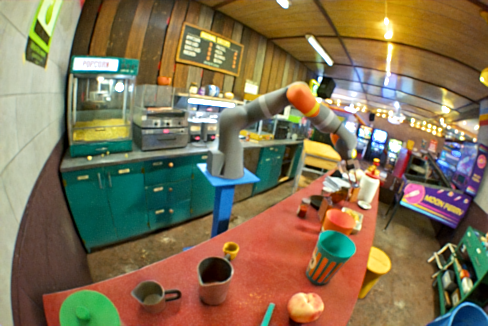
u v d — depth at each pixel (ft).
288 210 2.912
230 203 4.060
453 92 5.049
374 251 4.077
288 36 8.051
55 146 2.577
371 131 26.281
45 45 1.136
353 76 11.850
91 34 3.363
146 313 0.918
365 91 15.220
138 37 4.512
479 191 3.116
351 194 3.428
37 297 0.432
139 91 5.368
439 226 6.315
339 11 4.396
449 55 2.909
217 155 3.470
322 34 6.745
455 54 2.558
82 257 2.880
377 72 8.950
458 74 3.410
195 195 6.155
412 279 3.783
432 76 5.330
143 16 4.247
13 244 0.442
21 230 0.659
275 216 2.688
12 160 0.710
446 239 4.871
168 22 5.058
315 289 1.416
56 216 1.945
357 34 5.537
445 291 2.099
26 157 1.070
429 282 3.306
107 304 0.599
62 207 2.500
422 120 16.511
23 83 0.802
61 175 2.926
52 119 2.308
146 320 0.858
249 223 2.425
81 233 3.276
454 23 1.422
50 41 1.280
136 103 5.445
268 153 8.817
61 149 3.180
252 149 7.907
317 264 1.443
